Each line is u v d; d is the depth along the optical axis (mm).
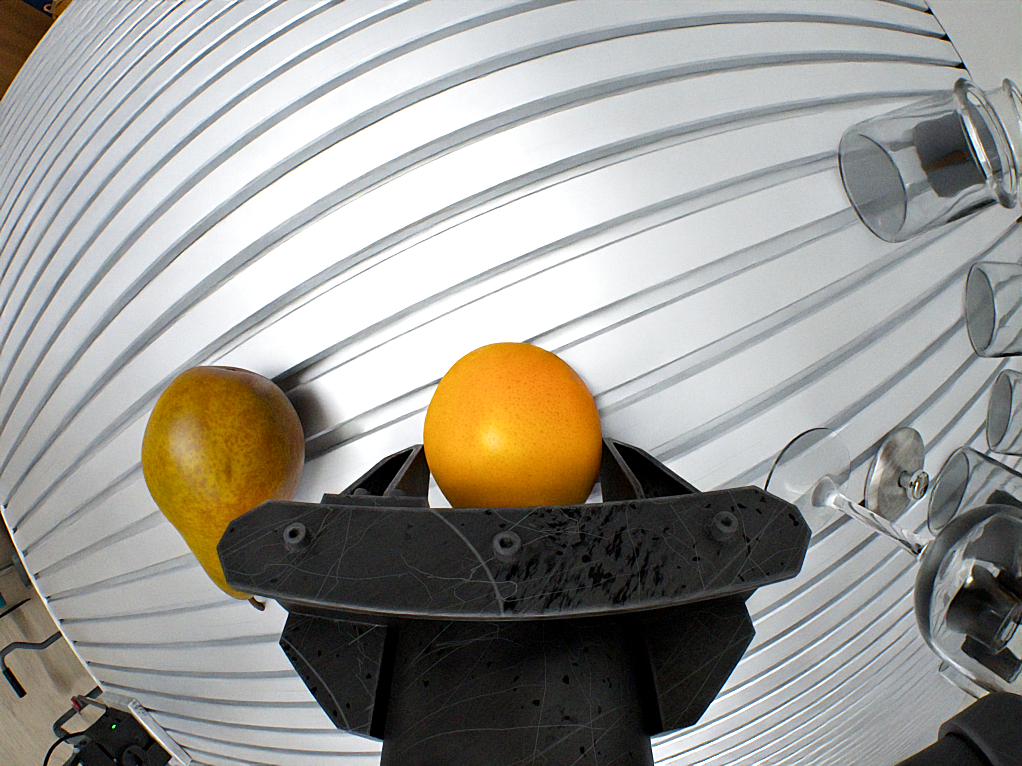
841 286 170
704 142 153
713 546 54
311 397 171
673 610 70
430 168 158
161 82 150
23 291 169
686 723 51
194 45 147
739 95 148
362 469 174
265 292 166
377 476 118
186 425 102
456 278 163
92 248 164
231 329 169
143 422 176
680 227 158
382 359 168
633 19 145
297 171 159
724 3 140
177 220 162
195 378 112
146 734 211
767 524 56
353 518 63
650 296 174
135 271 166
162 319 171
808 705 197
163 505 103
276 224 162
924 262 153
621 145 158
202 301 167
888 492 162
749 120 161
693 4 141
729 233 158
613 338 165
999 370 160
